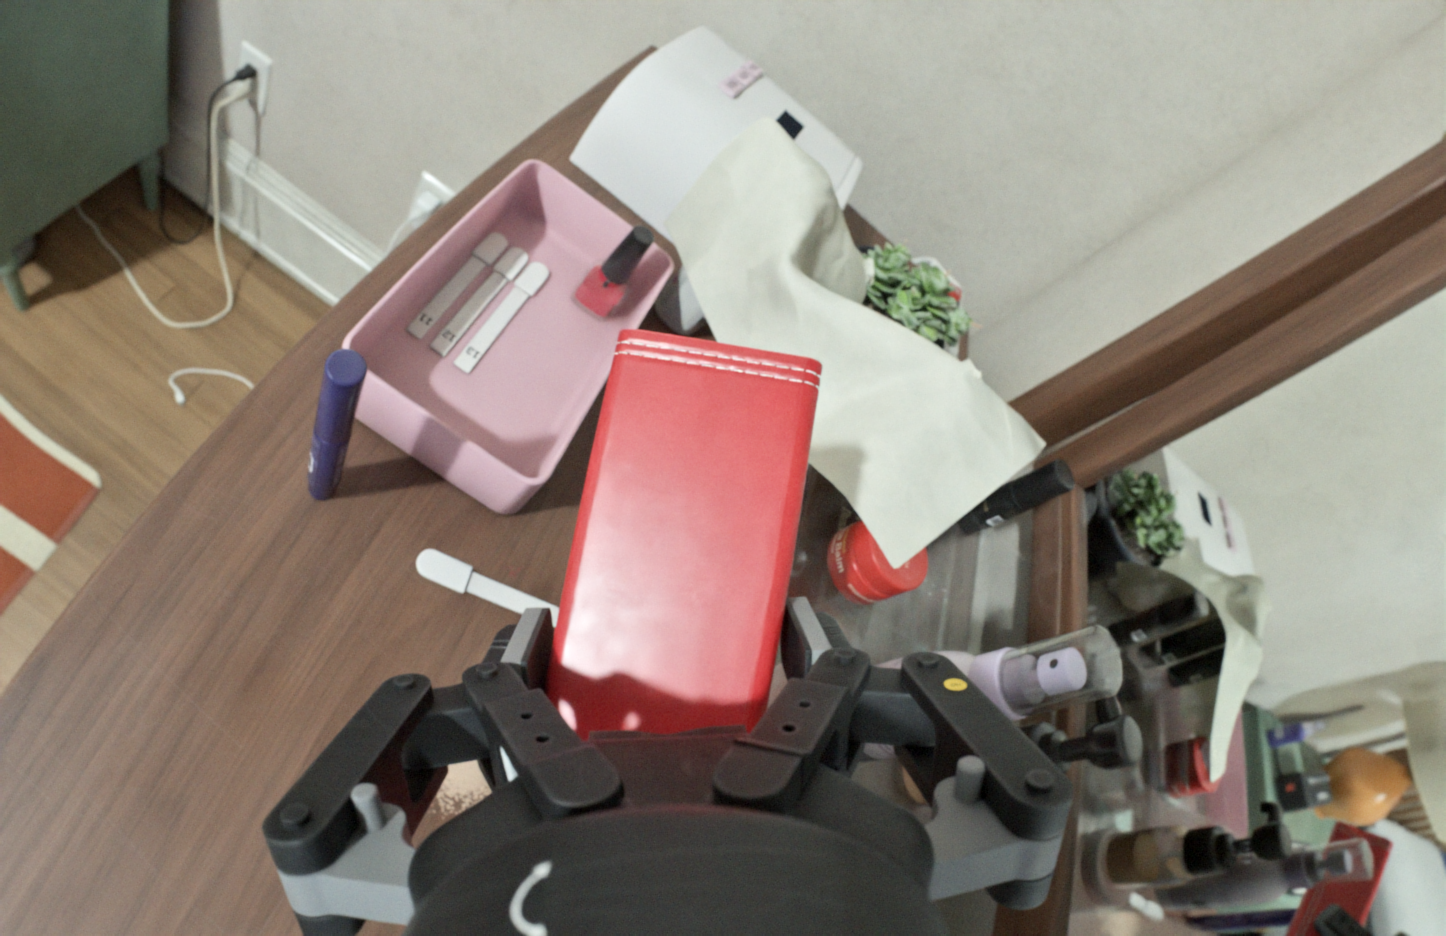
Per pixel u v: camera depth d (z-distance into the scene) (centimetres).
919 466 32.1
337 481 29.2
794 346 36.9
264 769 24.1
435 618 31.5
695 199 44.7
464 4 71.7
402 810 10.8
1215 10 48.9
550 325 42.3
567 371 41.6
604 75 74.7
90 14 61.8
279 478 29.6
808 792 10.7
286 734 25.3
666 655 17.0
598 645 17.1
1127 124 60.1
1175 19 51.1
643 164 48.7
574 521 38.2
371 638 29.3
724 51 52.7
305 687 26.6
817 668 14.9
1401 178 29.0
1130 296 62.1
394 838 10.0
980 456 32.8
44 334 85.4
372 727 12.2
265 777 24.0
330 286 116.7
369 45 78.9
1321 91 49.5
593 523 17.8
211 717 23.7
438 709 13.9
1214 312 38.5
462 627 32.0
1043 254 74.3
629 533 17.8
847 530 32.5
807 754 10.8
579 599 17.4
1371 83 44.8
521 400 38.9
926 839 9.6
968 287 81.1
